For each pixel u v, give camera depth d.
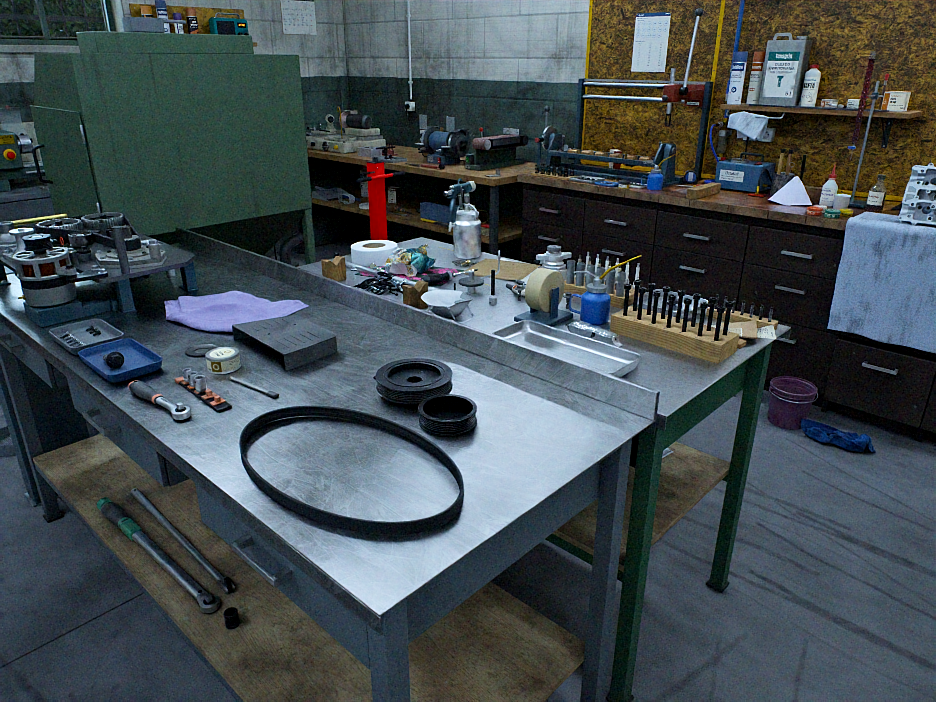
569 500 1.274
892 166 3.157
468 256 2.352
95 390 1.409
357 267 2.211
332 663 1.505
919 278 2.664
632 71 3.891
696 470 1.927
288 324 1.639
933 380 2.785
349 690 1.441
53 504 2.368
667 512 1.748
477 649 1.542
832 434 2.858
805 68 3.225
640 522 1.486
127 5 4.307
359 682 1.460
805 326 3.057
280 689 1.443
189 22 4.501
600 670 1.516
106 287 2.025
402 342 1.640
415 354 1.574
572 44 4.126
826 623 1.958
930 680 1.779
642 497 1.462
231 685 1.464
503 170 4.220
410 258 2.161
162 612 1.687
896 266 2.704
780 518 2.404
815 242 2.927
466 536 0.976
